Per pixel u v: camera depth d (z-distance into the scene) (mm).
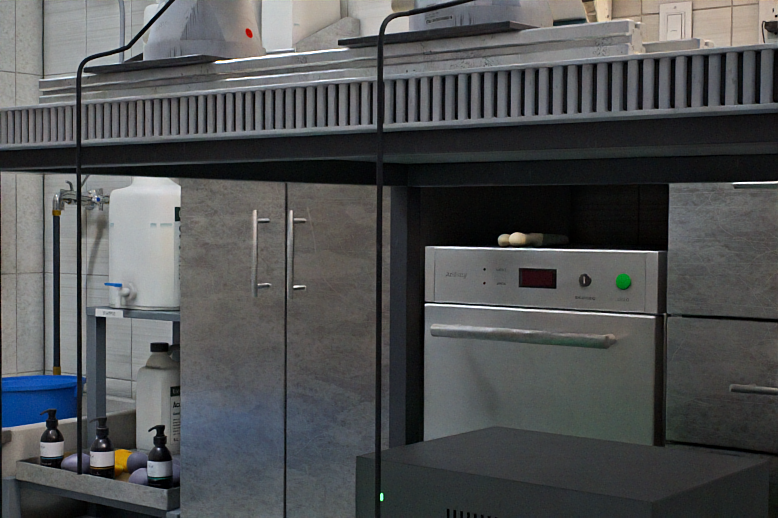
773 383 1922
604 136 983
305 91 1125
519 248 2211
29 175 3894
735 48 873
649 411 2063
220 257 2623
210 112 1196
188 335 2686
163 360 3319
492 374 2244
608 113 935
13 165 1456
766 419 1930
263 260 2550
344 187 2419
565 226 2778
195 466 2682
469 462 1610
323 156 1164
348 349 2423
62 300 3895
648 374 2062
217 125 1191
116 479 3078
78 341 1277
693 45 1069
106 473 2953
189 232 2676
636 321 2073
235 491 2613
